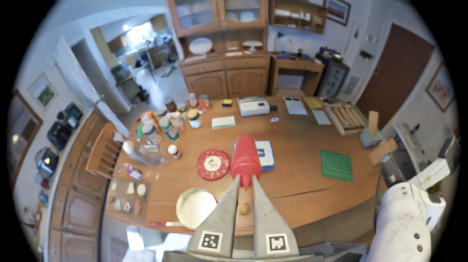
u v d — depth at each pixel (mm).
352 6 692
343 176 552
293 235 86
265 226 98
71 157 719
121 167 687
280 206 522
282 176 602
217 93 1904
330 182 549
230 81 1740
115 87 1868
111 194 558
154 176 644
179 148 742
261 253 75
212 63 1485
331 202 491
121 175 652
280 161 649
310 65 1447
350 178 537
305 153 661
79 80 744
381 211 89
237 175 182
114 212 495
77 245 440
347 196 488
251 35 1482
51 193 354
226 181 611
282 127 777
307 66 1463
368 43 935
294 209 505
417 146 515
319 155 645
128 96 2328
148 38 3995
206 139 765
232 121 832
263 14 1025
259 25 1153
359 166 567
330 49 1425
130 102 2622
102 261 682
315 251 749
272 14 1094
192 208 538
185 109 915
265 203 126
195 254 80
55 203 373
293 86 2278
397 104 892
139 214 499
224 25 1149
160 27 3650
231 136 764
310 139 711
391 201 78
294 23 1255
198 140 765
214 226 100
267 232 91
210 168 642
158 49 3532
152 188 603
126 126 2076
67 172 634
